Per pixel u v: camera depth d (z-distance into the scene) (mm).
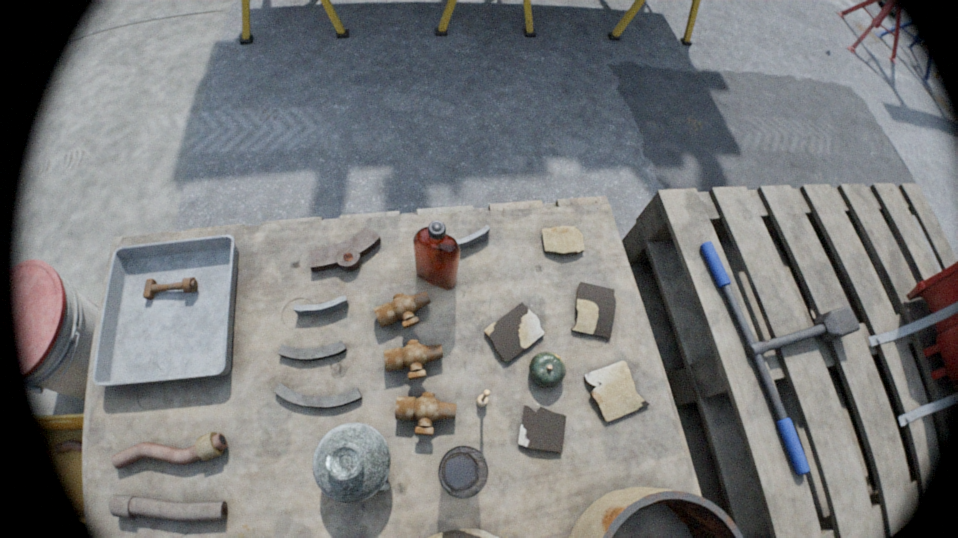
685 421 1127
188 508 643
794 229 1121
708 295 987
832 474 830
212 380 772
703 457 1089
